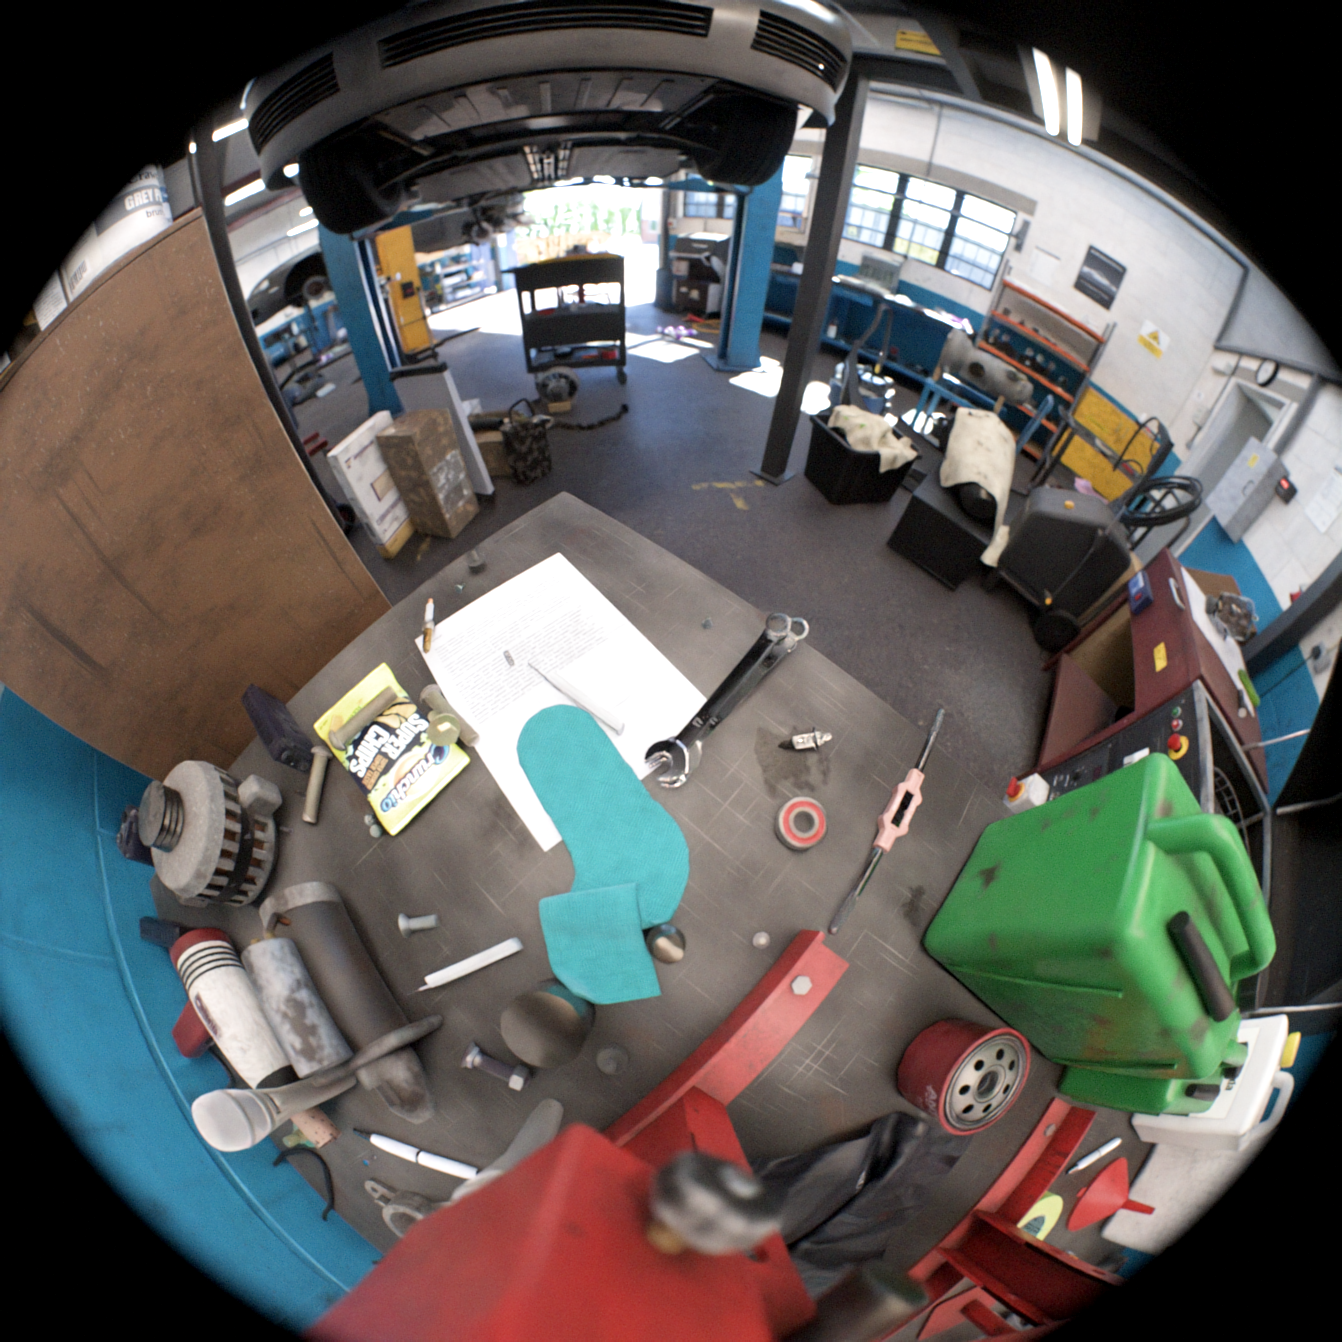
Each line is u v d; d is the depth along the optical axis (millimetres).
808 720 414
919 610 1586
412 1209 128
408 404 1317
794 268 2790
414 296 2767
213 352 125
